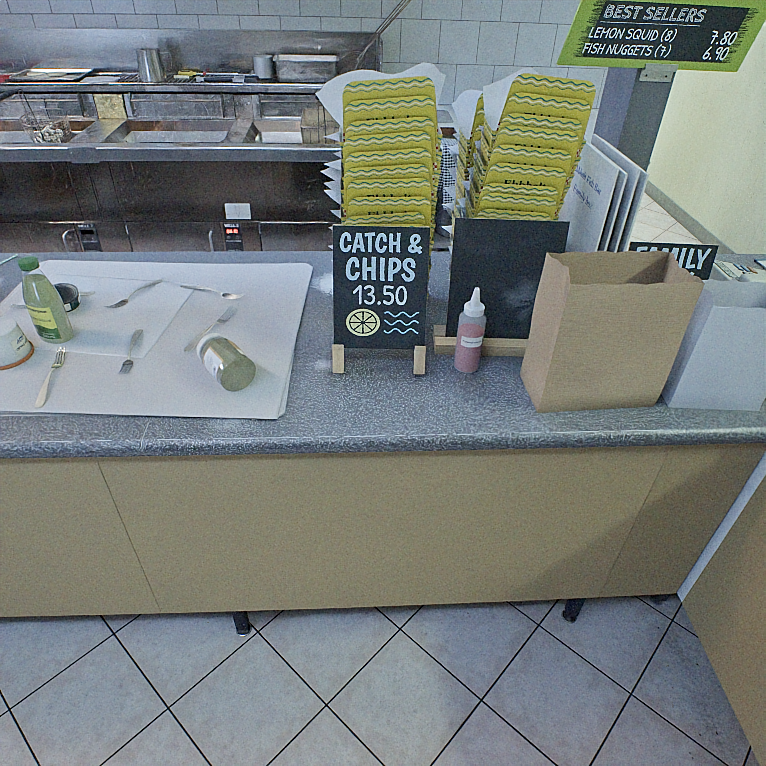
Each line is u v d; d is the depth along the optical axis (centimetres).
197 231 272.7
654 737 150.0
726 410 121.3
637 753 146.8
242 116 286.5
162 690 156.0
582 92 112.1
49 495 120.1
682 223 424.5
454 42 293.9
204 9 278.3
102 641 166.3
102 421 113.0
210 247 278.2
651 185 467.5
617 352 111.4
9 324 124.4
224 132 284.0
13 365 124.4
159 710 151.9
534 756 145.9
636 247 125.0
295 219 271.8
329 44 289.8
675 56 131.8
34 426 111.3
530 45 296.6
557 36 294.6
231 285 155.7
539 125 116.0
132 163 251.1
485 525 134.9
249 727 149.5
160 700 153.9
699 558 149.7
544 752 146.7
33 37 279.3
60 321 129.2
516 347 132.9
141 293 151.0
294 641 168.3
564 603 180.5
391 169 119.4
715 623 142.6
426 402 120.5
